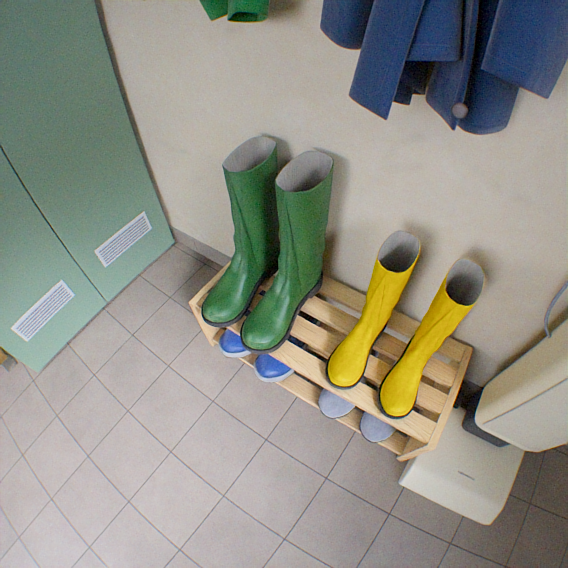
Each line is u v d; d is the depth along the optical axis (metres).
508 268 0.516
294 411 0.875
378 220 0.639
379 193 0.591
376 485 0.729
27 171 0.665
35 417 0.837
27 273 0.783
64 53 0.586
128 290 1.174
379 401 0.625
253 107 0.613
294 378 0.890
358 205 0.644
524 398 0.456
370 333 0.651
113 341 1.031
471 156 0.430
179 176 0.970
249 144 0.642
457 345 0.715
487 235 0.503
